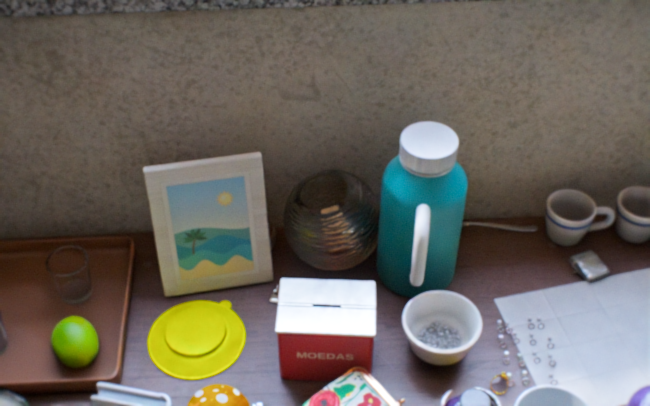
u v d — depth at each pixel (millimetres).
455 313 1009
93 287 1076
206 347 995
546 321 1041
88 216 1139
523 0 947
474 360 1003
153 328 1033
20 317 1044
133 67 981
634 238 1115
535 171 1125
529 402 879
